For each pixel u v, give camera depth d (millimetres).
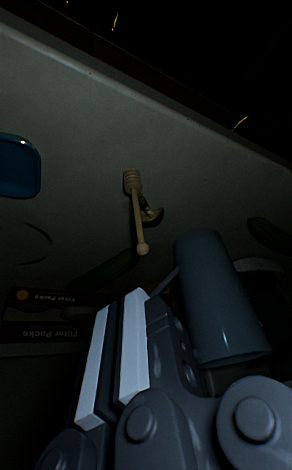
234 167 299
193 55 662
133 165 274
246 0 867
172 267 496
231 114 462
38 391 545
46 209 309
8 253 372
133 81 225
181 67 497
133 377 51
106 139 243
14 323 514
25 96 200
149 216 324
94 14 399
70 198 300
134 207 250
